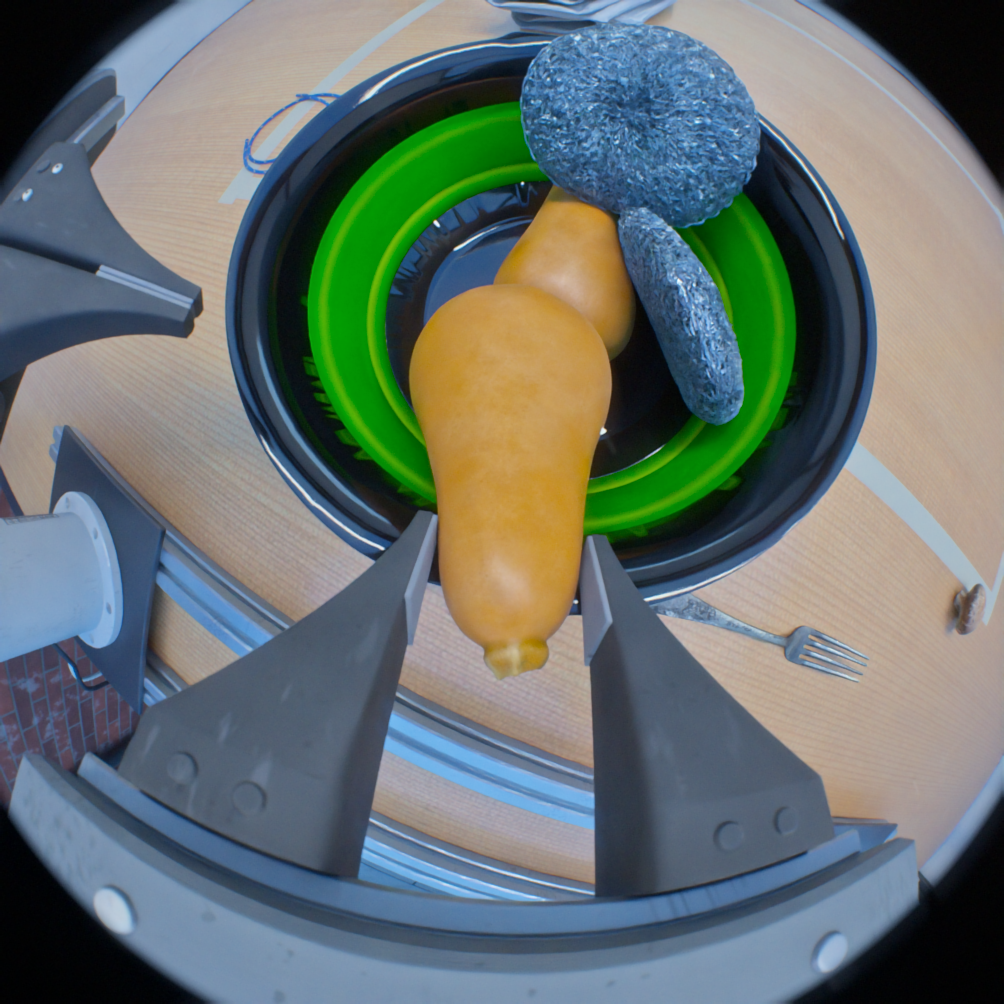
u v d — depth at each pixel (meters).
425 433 0.115
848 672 0.208
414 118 0.135
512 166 0.182
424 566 0.085
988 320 0.179
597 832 0.052
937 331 0.191
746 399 0.160
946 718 0.196
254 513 0.231
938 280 0.187
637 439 0.201
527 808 0.195
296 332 0.141
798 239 0.121
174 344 0.234
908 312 0.194
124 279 0.057
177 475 0.236
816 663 0.204
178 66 0.233
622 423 0.209
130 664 0.207
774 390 0.146
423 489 0.156
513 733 0.225
